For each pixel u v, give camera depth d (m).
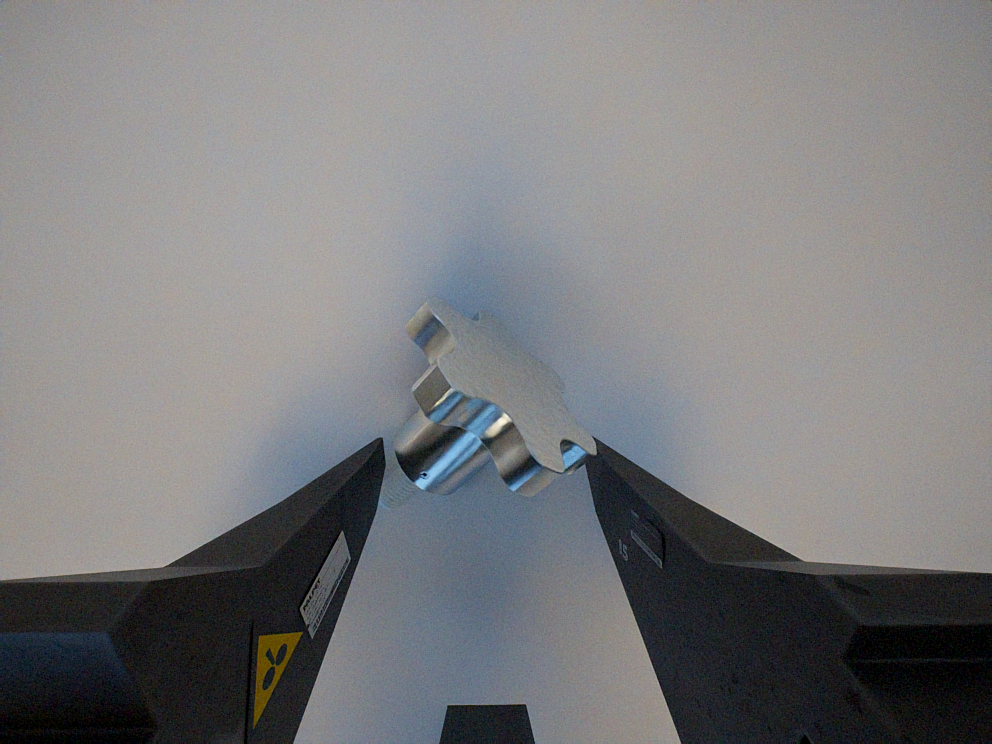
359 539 0.104
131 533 0.127
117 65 0.121
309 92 0.127
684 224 0.142
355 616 0.135
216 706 0.059
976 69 0.151
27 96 0.119
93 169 0.122
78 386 0.123
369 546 0.135
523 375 0.111
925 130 0.150
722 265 0.144
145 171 0.123
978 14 0.150
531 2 0.133
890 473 0.154
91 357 0.124
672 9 0.138
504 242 0.135
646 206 0.140
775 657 0.055
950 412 0.156
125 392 0.125
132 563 0.127
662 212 0.141
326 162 0.128
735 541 0.073
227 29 0.124
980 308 0.155
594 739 0.146
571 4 0.135
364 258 0.131
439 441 0.105
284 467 0.131
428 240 0.133
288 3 0.125
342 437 0.132
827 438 0.151
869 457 0.153
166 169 0.124
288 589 0.075
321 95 0.127
